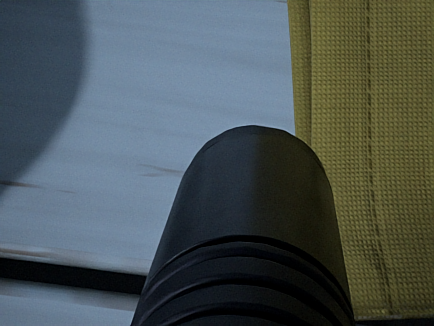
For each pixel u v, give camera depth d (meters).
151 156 0.179
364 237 0.165
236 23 0.183
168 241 0.071
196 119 0.180
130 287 0.913
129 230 0.177
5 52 0.183
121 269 0.178
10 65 0.183
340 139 0.172
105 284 0.914
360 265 0.162
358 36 0.176
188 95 0.181
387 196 0.170
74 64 0.182
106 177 0.179
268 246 0.064
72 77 0.182
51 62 0.182
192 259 0.063
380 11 0.178
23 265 0.919
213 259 0.062
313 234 0.070
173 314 0.057
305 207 0.074
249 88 0.181
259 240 0.065
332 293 0.064
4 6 0.184
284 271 0.061
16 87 0.182
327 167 0.171
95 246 0.177
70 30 0.183
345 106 0.173
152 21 0.183
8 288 0.177
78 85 0.182
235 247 0.063
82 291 0.177
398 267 0.162
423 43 0.177
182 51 0.182
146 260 0.177
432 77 0.176
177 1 0.183
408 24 0.177
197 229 0.068
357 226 0.166
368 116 0.174
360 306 0.158
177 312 0.057
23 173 0.180
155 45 0.182
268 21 0.182
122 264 0.177
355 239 0.165
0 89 0.182
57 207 0.178
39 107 0.181
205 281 0.060
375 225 0.167
